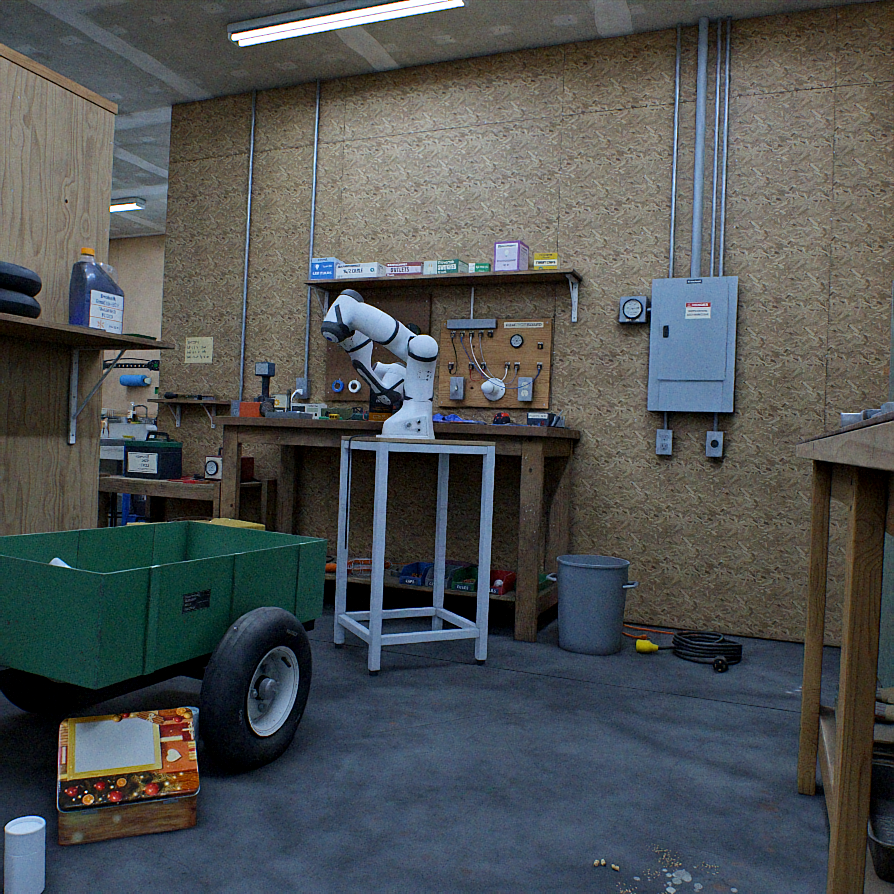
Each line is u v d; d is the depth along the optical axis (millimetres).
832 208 3402
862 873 1024
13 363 2498
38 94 2534
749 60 3535
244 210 4558
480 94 4020
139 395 8104
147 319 8076
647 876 1515
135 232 7966
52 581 1657
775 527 3477
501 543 3952
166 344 2661
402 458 4161
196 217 4687
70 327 2288
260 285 4509
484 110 4011
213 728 1821
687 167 3634
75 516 2752
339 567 3069
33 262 2550
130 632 1687
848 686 1034
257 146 4530
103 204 2810
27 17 3765
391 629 3427
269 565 2155
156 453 4292
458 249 4056
